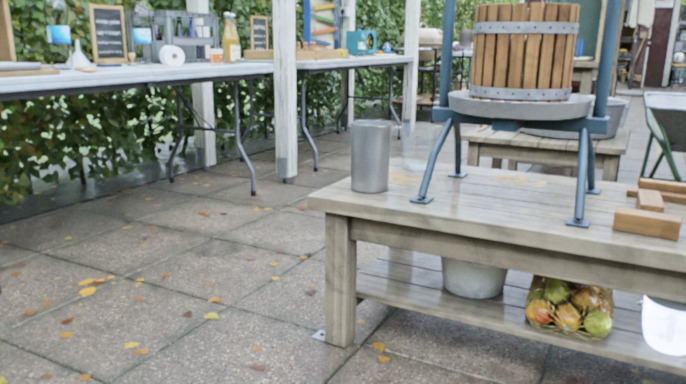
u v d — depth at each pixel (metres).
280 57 3.291
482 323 1.487
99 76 2.145
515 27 1.317
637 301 1.478
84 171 3.759
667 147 2.568
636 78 10.925
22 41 2.794
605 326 1.376
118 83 2.232
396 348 1.643
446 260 1.633
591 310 1.417
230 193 3.273
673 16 10.915
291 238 2.543
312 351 1.622
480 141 2.759
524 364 1.567
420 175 1.774
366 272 1.788
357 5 5.978
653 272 1.213
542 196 1.547
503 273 1.610
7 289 2.001
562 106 1.309
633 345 1.372
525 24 1.308
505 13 1.325
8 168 2.821
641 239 1.216
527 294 1.643
